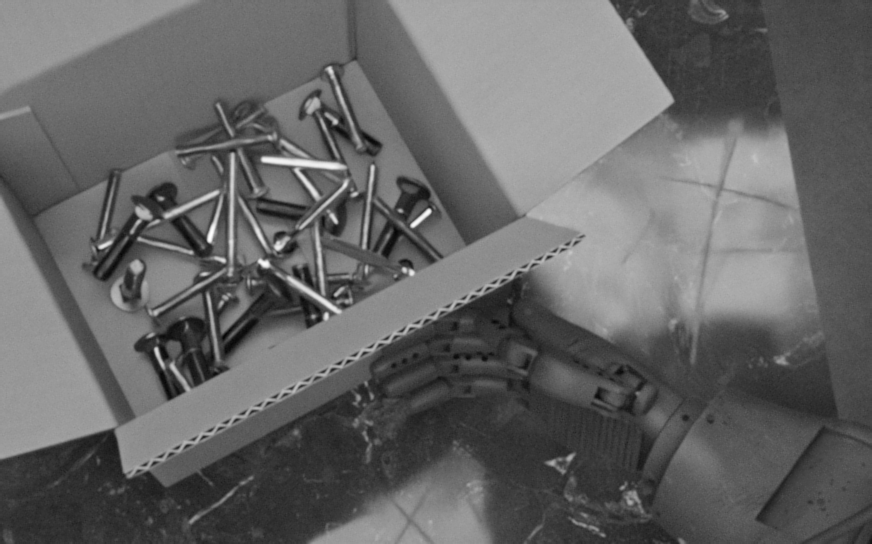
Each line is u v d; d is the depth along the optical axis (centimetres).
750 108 95.6
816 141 178.2
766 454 73.6
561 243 66.4
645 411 75.1
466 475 88.4
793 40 181.8
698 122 95.2
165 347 87.8
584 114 74.1
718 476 73.0
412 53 79.7
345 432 88.9
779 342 91.3
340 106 92.2
